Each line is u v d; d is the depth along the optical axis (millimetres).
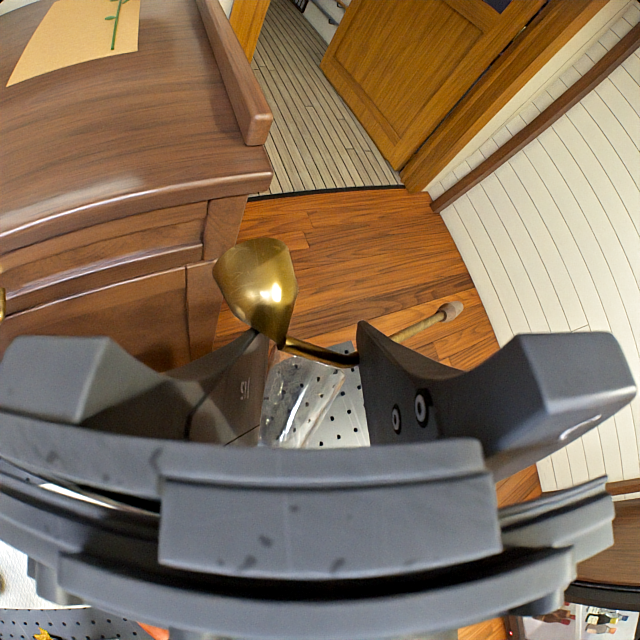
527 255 1335
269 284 115
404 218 1569
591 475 1149
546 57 773
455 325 1473
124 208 211
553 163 1102
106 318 407
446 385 57
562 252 1184
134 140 217
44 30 215
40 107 193
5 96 180
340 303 1305
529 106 1092
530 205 1260
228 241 343
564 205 1119
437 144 1373
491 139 1318
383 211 1536
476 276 1581
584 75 773
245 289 114
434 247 1578
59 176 187
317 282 1300
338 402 437
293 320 1220
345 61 1589
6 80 184
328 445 415
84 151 199
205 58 272
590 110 852
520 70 865
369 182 1569
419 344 1372
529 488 1359
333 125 1633
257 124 225
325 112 1652
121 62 237
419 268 1499
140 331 507
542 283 1300
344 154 1579
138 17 267
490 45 881
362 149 1638
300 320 1229
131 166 210
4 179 168
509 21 754
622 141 786
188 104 244
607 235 984
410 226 1565
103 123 211
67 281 273
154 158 218
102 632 227
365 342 128
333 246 1376
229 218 302
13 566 210
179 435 55
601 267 1040
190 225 299
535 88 975
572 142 988
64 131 197
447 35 1016
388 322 1352
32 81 196
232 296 117
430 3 978
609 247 989
